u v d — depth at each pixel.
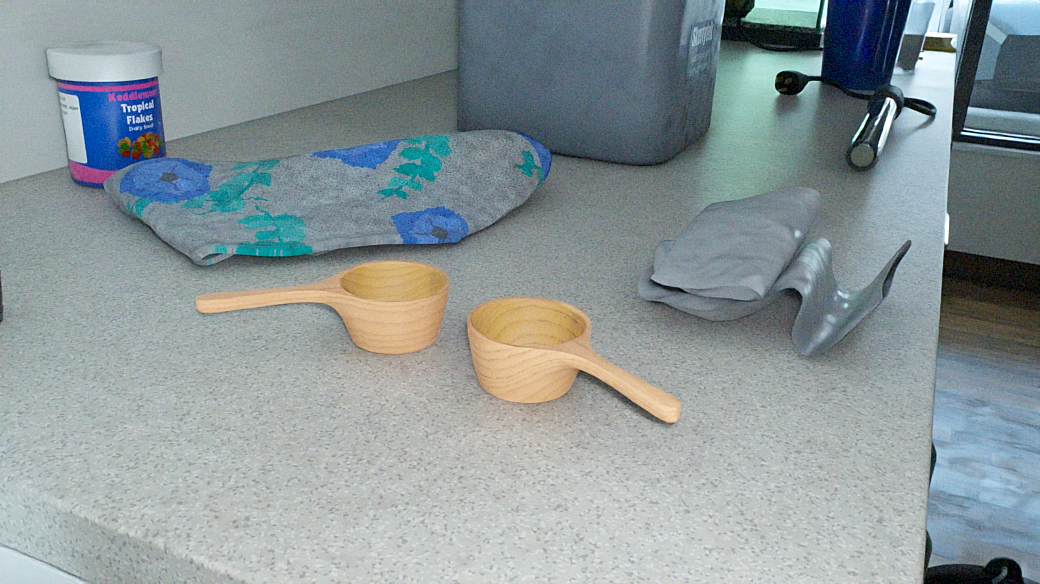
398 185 0.594
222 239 0.510
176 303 0.462
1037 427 2.189
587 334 0.379
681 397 0.393
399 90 1.051
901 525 0.314
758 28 1.653
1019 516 1.845
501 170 0.629
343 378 0.395
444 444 0.349
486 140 0.639
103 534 0.300
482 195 0.609
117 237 0.549
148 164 0.593
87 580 0.314
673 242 0.491
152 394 0.375
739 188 0.716
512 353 0.367
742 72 1.306
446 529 0.301
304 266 0.518
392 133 0.843
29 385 0.378
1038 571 1.685
